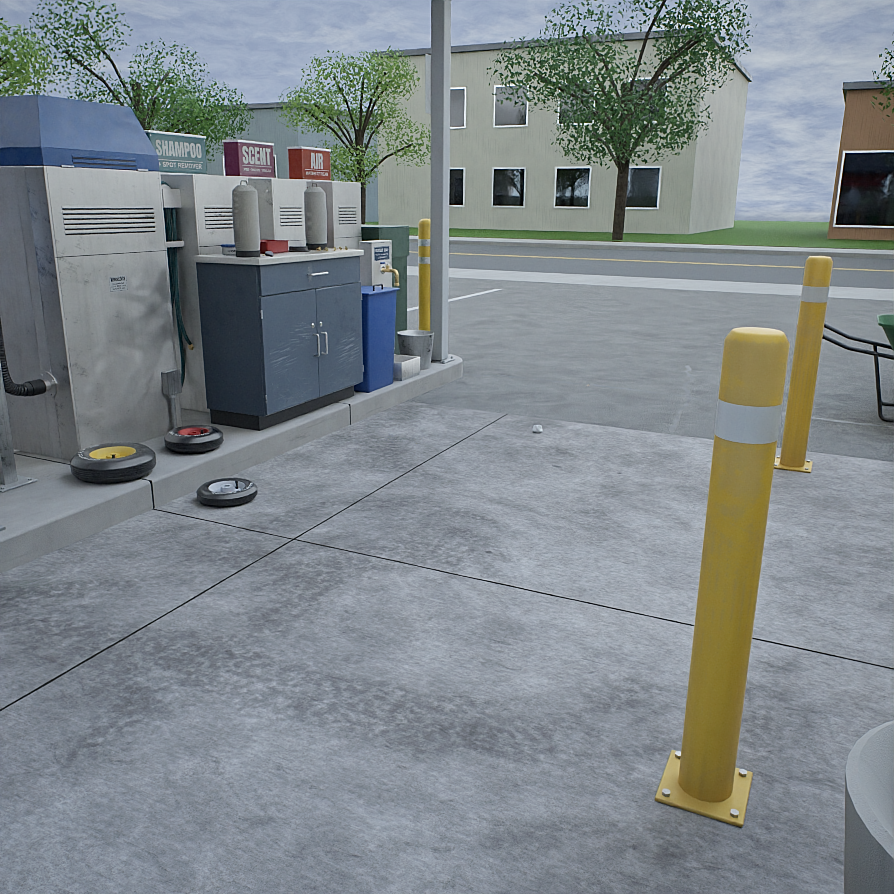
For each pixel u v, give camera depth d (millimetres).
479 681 2184
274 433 4058
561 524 3259
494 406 5135
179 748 1904
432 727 1991
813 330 3783
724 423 1534
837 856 1609
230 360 4038
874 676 2228
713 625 1633
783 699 2119
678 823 1691
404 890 1519
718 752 1702
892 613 2574
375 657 2293
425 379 5458
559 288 12309
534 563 2903
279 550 2987
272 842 1629
